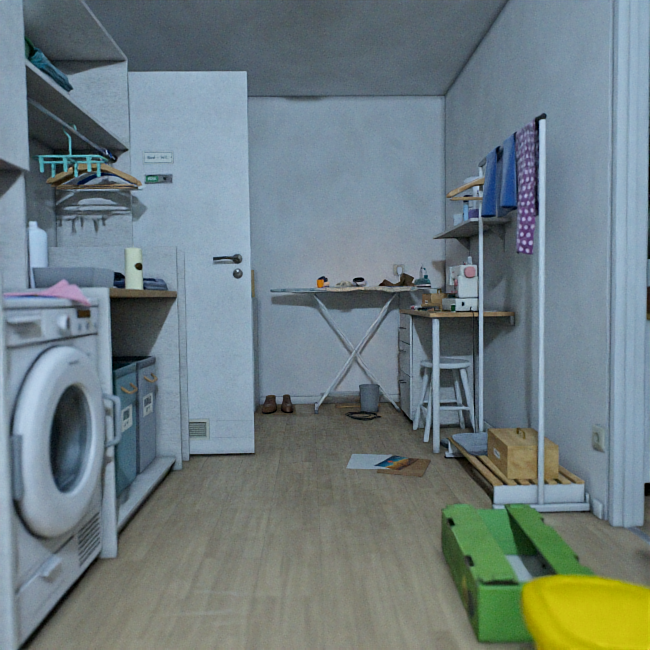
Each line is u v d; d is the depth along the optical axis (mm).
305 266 4392
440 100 4360
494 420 3294
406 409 3704
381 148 4365
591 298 2139
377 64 3754
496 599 1336
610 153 2003
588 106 2140
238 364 2971
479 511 1805
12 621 1185
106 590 1617
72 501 1474
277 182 4355
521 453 2202
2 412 1163
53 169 2357
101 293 1781
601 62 2041
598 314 2089
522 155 2238
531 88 2678
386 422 3734
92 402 1625
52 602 1444
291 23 3178
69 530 1560
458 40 3419
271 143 4340
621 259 1965
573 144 2265
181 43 3406
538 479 2148
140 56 3580
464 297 3011
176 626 1434
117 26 3184
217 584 1642
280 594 1582
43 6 2280
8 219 1762
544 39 2524
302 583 1641
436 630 1401
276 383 4429
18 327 1287
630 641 882
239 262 2940
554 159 2441
